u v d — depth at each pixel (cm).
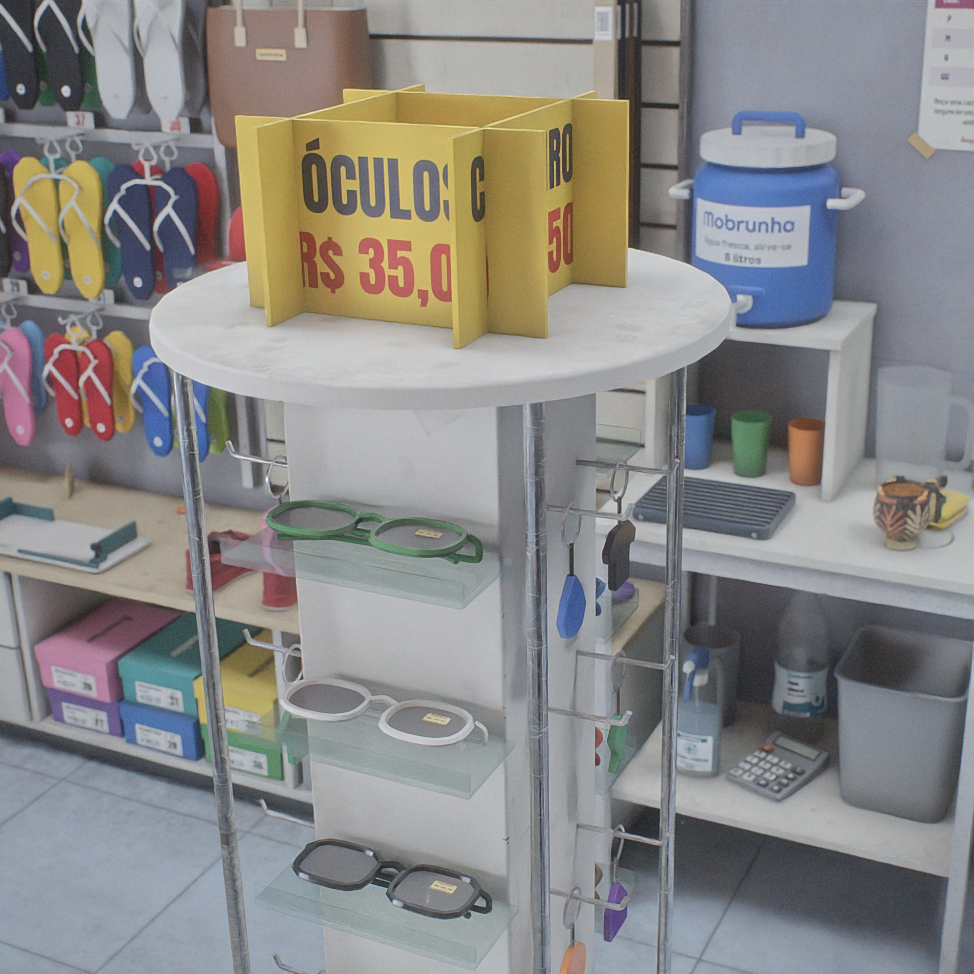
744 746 269.1
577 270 98.5
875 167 244.0
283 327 90.7
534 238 85.3
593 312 92.2
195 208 289.6
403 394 80.1
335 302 92.5
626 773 262.0
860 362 247.7
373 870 101.6
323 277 92.3
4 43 296.1
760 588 278.7
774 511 234.9
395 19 269.6
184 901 273.4
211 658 99.3
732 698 273.8
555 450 97.4
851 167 245.7
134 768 315.0
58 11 283.7
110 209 294.4
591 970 119.1
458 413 90.1
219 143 280.9
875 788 247.2
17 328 321.7
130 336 323.6
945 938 236.2
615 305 93.6
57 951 261.1
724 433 271.3
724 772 261.5
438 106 98.8
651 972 252.8
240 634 313.1
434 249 88.3
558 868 109.0
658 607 278.8
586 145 95.3
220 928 266.1
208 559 97.2
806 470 247.8
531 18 258.6
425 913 97.5
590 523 104.9
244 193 92.7
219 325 91.5
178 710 301.6
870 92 240.4
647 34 250.8
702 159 256.0
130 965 257.4
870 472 254.3
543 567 85.9
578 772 109.9
